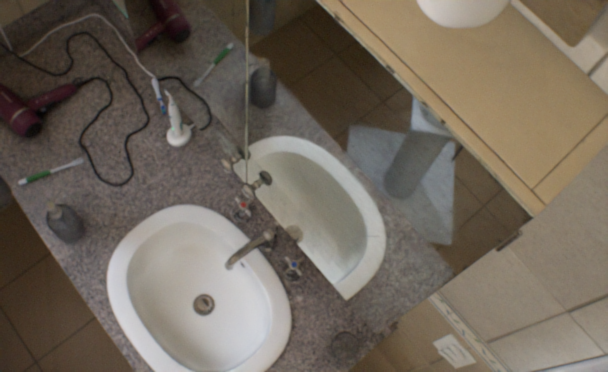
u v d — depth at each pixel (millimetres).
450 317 1113
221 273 1633
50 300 2237
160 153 1622
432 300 1134
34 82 1673
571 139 487
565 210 656
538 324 860
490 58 512
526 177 467
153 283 1598
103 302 1445
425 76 496
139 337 1410
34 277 2266
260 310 1582
